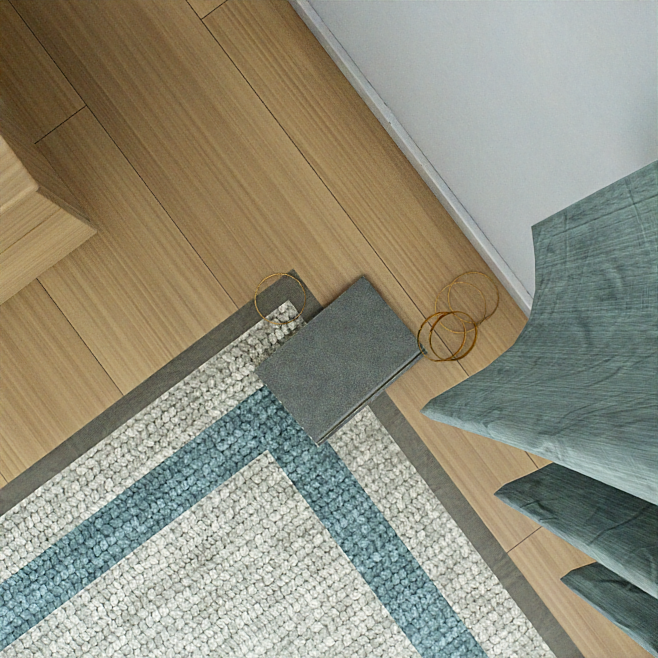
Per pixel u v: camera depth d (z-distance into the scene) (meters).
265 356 1.777
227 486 1.769
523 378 0.783
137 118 1.796
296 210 1.790
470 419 0.705
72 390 1.780
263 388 1.774
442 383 1.779
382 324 1.766
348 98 1.796
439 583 1.763
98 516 1.768
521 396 0.679
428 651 1.759
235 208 1.790
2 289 1.557
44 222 1.416
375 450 1.771
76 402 1.780
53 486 1.770
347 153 1.793
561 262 0.884
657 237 0.649
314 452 1.771
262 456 1.771
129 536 1.766
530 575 1.768
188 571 1.765
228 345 1.777
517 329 1.782
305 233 1.788
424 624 1.761
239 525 1.767
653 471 0.366
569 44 0.928
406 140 1.728
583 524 0.710
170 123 1.795
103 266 1.787
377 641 1.760
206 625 1.762
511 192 1.414
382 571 1.764
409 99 1.572
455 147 1.519
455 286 1.785
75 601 1.763
